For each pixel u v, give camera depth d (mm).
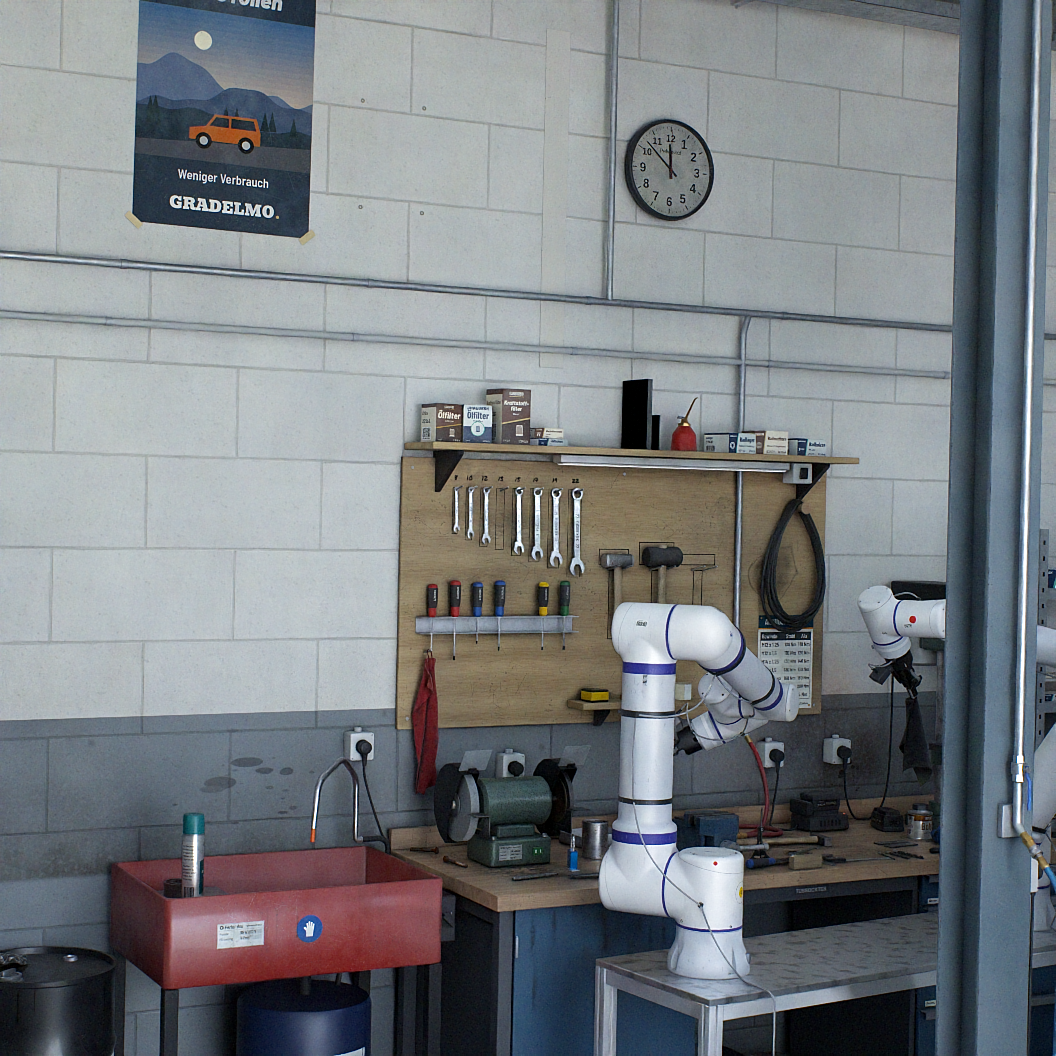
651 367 5844
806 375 6108
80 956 4914
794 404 6088
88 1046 4657
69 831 5052
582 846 5395
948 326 6280
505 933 4891
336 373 5373
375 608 5441
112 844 5105
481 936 5065
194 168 5172
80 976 4710
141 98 5102
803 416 6105
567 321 5707
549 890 4917
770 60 6022
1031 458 4135
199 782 5212
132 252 5101
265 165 5264
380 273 5429
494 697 5599
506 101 5601
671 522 5865
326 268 5354
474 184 5559
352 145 5383
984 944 4100
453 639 5505
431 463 5492
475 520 5560
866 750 6244
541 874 5078
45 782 5020
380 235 5427
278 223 5285
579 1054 4993
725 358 5922
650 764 4606
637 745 4612
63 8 5005
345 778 5408
